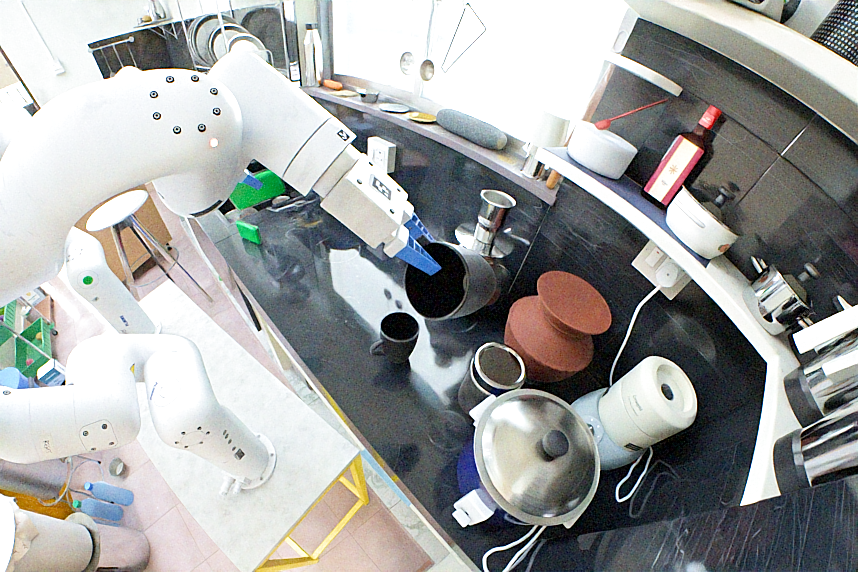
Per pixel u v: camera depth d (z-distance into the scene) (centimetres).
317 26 59.6
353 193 22.4
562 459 44.4
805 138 17.2
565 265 64.9
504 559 57.9
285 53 69.5
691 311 47.3
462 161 64.9
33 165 7.6
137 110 9.1
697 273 32.2
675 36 19.9
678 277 43.6
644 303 55.0
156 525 116.5
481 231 59.7
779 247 27.9
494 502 46.3
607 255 55.1
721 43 15.5
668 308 51.1
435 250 31.5
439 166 70.9
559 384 75.4
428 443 65.2
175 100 9.9
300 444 64.4
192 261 179.1
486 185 65.5
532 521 43.1
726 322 42.3
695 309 46.4
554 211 57.7
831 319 16.7
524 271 75.4
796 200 22.4
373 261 84.2
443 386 70.7
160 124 10.2
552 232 61.7
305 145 18.9
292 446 64.0
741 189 27.8
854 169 14.8
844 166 15.5
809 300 22.6
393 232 26.4
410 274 32.9
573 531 61.5
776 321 26.7
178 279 171.6
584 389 76.0
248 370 69.4
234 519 56.7
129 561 95.4
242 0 59.3
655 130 31.8
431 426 66.7
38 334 129.0
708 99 23.0
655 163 35.7
